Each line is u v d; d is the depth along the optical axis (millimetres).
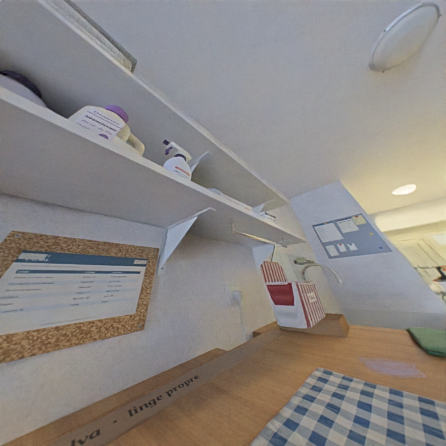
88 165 224
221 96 1017
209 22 726
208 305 463
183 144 497
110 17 699
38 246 270
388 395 214
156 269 405
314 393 226
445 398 209
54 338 235
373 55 865
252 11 703
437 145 1506
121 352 285
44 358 226
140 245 406
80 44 284
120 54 357
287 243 776
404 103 1118
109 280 316
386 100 1092
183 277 450
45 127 170
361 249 1540
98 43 306
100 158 214
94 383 246
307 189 2133
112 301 304
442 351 309
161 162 564
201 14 704
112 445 170
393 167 1784
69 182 257
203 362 340
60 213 320
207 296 476
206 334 416
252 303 609
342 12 719
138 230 422
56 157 208
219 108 1086
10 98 148
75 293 273
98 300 290
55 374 226
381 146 1483
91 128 256
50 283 258
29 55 294
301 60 869
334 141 1400
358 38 800
